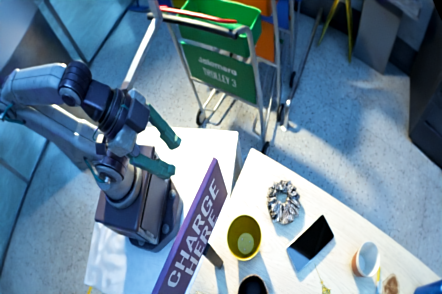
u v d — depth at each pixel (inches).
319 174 66.29
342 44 76.77
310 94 73.79
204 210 18.06
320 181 65.69
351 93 70.60
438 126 46.28
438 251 49.14
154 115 17.34
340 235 26.13
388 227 56.87
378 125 65.40
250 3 46.30
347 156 65.55
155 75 90.80
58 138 17.65
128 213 25.59
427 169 56.72
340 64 74.53
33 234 85.77
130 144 15.08
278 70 58.03
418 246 52.24
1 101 13.28
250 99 54.51
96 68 103.10
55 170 91.46
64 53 59.47
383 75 69.51
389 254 23.74
